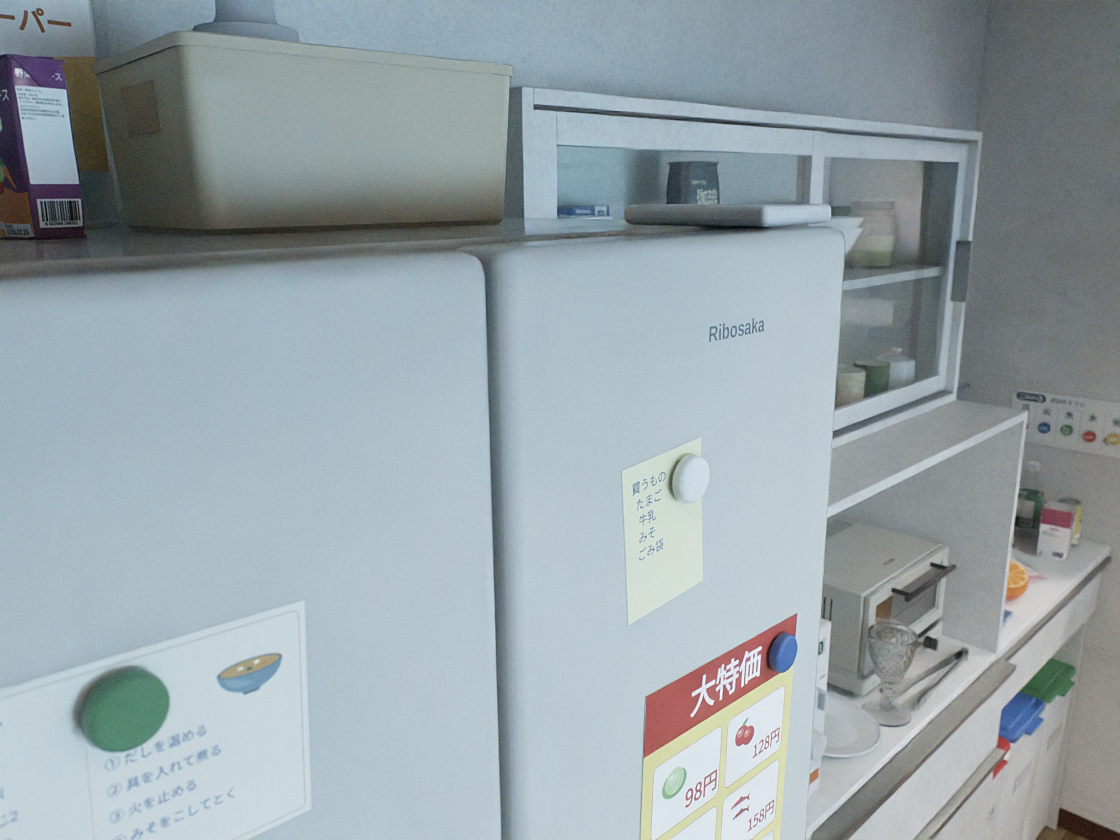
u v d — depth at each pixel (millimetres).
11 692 304
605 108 997
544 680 497
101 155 721
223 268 340
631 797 575
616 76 1465
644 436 523
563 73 1383
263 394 350
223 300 333
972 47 2377
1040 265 2423
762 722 680
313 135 595
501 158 700
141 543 327
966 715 1679
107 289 306
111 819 336
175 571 337
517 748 494
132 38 950
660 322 515
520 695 487
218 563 349
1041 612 2053
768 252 581
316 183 604
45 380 295
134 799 341
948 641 1915
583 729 528
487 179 695
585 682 522
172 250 411
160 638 338
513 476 456
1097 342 2357
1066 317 2400
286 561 370
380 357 386
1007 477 1784
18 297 288
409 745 435
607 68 1448
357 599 398
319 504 377
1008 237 2469
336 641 394
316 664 389
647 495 533
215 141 554
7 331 285
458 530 434
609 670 537
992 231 2496
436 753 448
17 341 288
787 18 1771
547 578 484
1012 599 2081
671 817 611
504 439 451
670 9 1529
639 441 520
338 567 389
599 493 503
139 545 326
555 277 451
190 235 573
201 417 335
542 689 497
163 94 567
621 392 502
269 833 386
